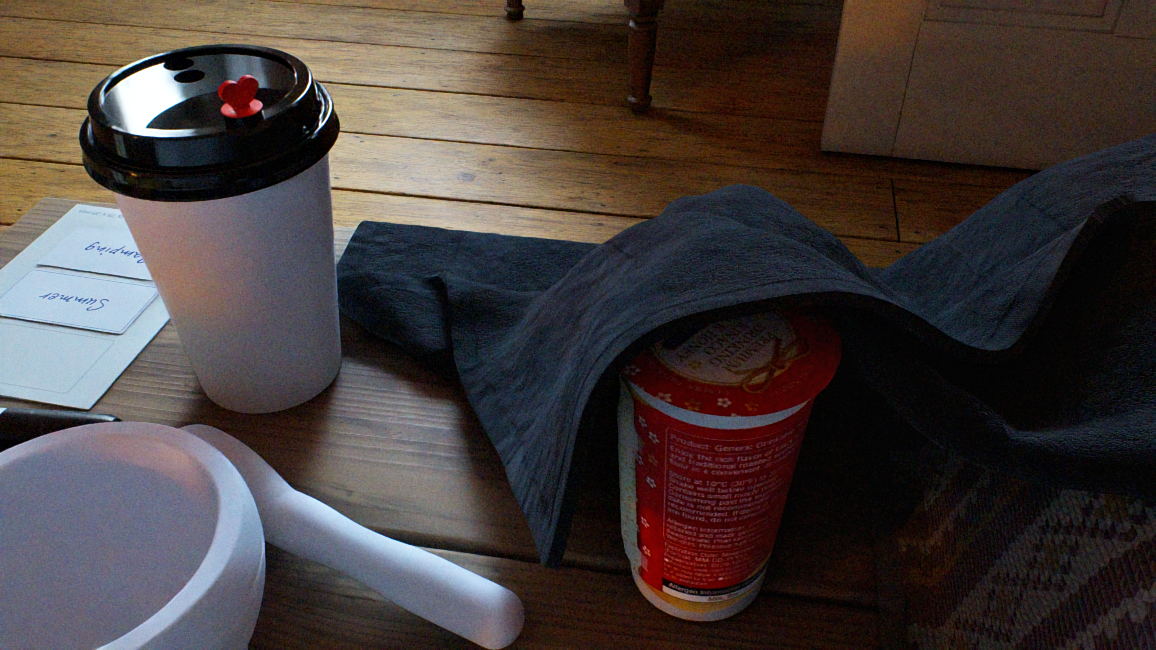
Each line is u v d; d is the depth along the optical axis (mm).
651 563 345
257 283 390
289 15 1982
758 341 304
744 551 331
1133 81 1398
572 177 1500
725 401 283
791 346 302
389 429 432
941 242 434
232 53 404
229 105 356
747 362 297
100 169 357
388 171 1511
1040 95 1434
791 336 306
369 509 397
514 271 514
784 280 288
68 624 322
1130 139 1449
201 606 267
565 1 2044
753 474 304
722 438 291
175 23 1949
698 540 324
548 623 356
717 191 457
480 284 473
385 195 1458
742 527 321
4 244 540
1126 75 1395
